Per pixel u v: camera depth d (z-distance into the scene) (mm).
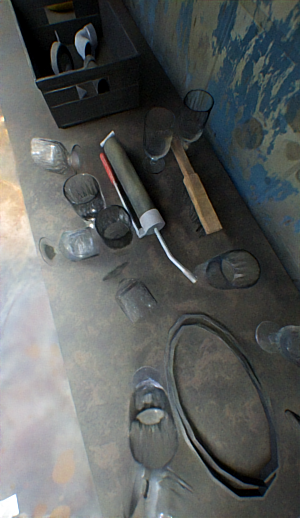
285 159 327
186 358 335
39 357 511
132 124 484
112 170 426
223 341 336
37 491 434
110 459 294
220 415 312
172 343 325
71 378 324
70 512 425
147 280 373
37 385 493
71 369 328
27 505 427
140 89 519
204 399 318
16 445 457
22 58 548
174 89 521
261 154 368
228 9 329
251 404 317
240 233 404
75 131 476
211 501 282
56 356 512
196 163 453
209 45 393
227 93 393
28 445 458
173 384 308
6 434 463
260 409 315
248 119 368
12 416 473
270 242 425
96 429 305
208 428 307
